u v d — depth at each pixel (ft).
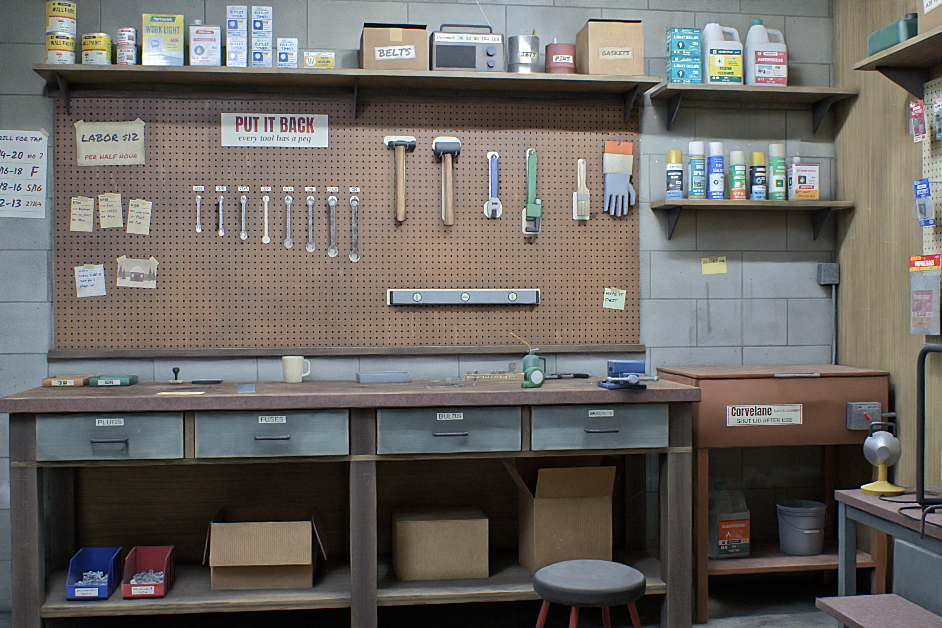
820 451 15.510
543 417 12.659
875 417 13.583
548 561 13.370
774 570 13.607
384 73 13.767
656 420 12.845
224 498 14.245
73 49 13.491
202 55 13.546
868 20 14.487
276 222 14.394
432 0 14.714
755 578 15.386
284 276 14.412
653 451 12.907
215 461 12.211
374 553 12.471
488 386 13.275
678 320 15.209
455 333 14.728
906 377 13.617
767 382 13.538
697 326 15.248
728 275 15.306
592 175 14.976
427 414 12.474
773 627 13.251
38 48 14.013
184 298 14.236
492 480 14.731
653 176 15.149
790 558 14.034
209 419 12.139
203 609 12.274
